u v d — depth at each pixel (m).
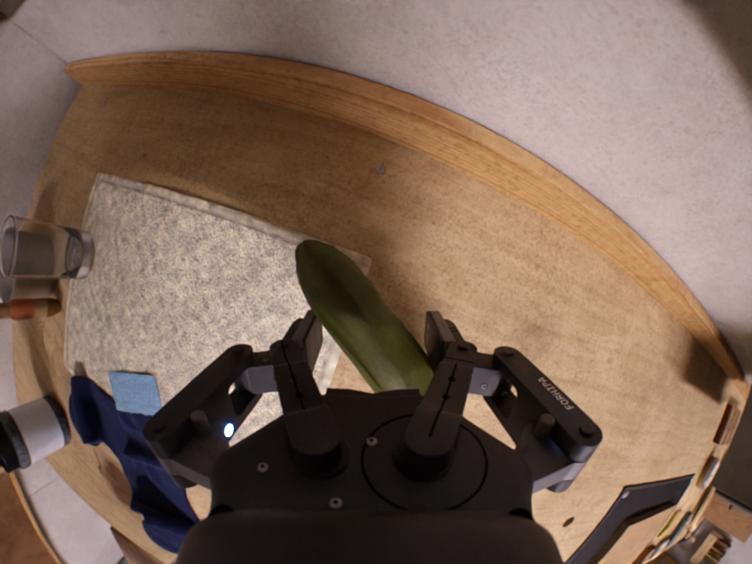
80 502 0.313
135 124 0.195
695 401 0.219
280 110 0.200
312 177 0.201
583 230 0.189
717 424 0.227
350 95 0.159
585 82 0.084
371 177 0.202
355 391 0.085
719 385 0.224
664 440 0.215
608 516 0.207
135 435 0.185
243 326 0.194
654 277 0.176
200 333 0.192
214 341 0.193
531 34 0.076
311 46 0.137
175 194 0.192
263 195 0.199
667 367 0.214
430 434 0.055
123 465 0.188
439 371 0.084
